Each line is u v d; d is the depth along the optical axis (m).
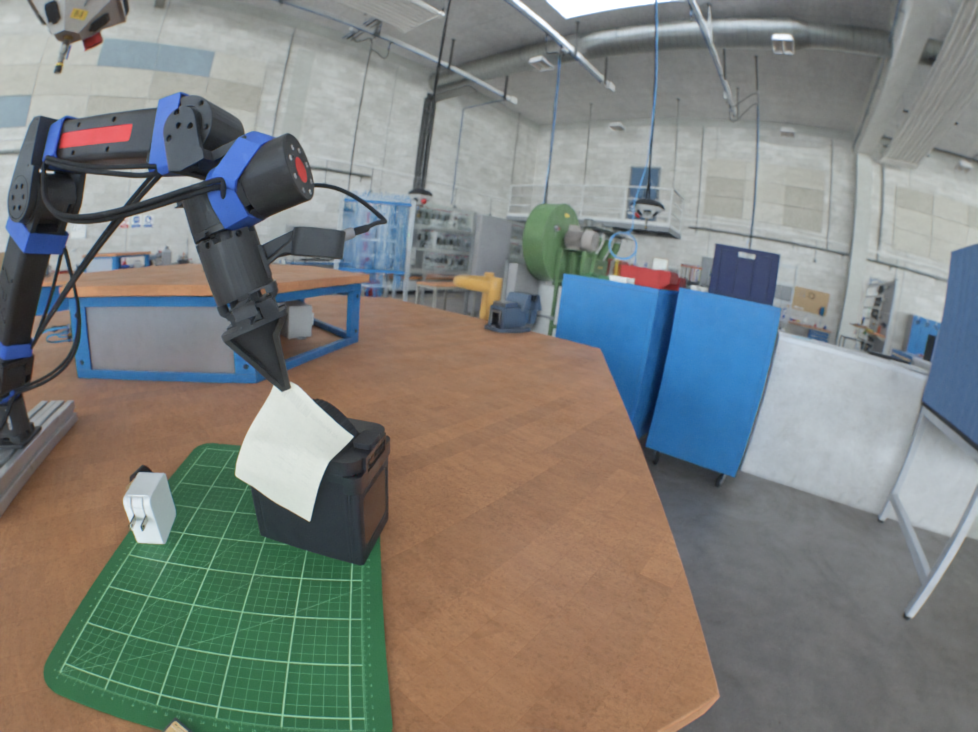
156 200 0.216
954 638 0.631
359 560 0.353
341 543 0.349
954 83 2.355
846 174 7.277
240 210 0.261
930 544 1.287
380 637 0.273
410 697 0.222
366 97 8.247
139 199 0.247
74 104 3.550
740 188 9.422
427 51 8.255
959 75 2.131
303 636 0.255
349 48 7.401
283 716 0.178
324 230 0.313
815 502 1.940
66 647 0.141
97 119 0.214
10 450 0.277
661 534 0.450
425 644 0.275
